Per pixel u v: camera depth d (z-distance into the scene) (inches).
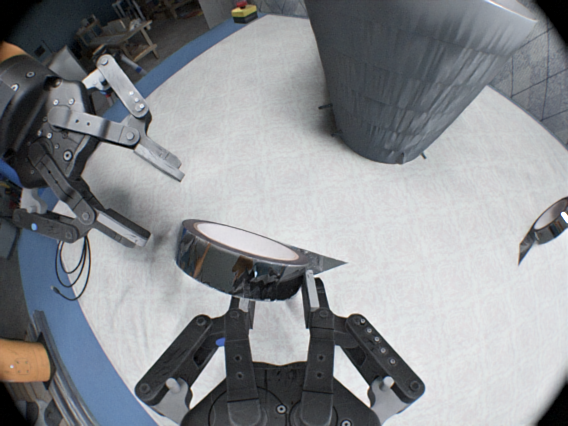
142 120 4.90
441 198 12.02
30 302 13.66
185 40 88.38
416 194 12.39
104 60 3.91
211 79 20.09
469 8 3.00
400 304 10.27
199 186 14.91
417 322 9.73
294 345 10.34
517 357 7.18
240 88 18.56
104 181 17.17
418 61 5.60
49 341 11.30
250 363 3.37
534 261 9.08
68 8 112.47
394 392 3.01
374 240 11.79
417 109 7.86
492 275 9.64
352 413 2.64
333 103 12.08
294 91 17.29
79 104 3.91
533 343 7.10
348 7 5.07
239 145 15.76
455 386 7.77
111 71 4.12
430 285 10.32
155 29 114.10
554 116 10.86
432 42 4.67
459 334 8.92
